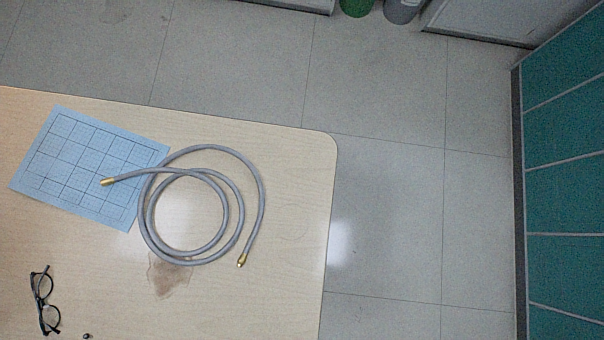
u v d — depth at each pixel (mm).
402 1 1510
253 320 638
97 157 676
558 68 1344
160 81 1501
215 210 678
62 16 1527
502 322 1402
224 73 1539
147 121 706
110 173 671
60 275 624
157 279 638
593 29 1189
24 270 619
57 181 658
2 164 658
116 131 692
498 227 1495
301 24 1636
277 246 673
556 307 1197
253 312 641
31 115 686
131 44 1528
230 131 718
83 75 1473
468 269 1439
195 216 671
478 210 1504
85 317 612
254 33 1600
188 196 679
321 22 1649
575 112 1230
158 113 712
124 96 1469
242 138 717
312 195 703
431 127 1576
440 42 1688
